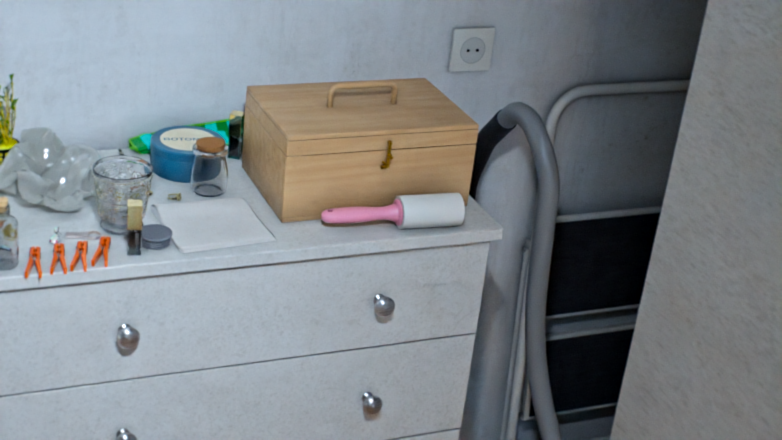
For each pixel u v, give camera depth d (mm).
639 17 2481
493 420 2822
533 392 2372
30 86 2072
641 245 2693
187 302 1896
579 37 2447
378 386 2114
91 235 1883
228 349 1963
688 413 2091
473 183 2441
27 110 2088
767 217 1873
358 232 1983
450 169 2062
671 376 2126
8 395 1853
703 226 2013
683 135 2040
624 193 2670
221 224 1950
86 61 2089
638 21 2484
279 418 2064
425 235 1999
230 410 2018
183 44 2141
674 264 2092
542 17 2394
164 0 2094
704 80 1979
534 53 2424
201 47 2156
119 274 1816
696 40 2561
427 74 2353
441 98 2130
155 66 2140
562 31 2426
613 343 2765
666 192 2095
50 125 2115
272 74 2230
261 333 1974
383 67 2310
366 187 2014
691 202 2036
